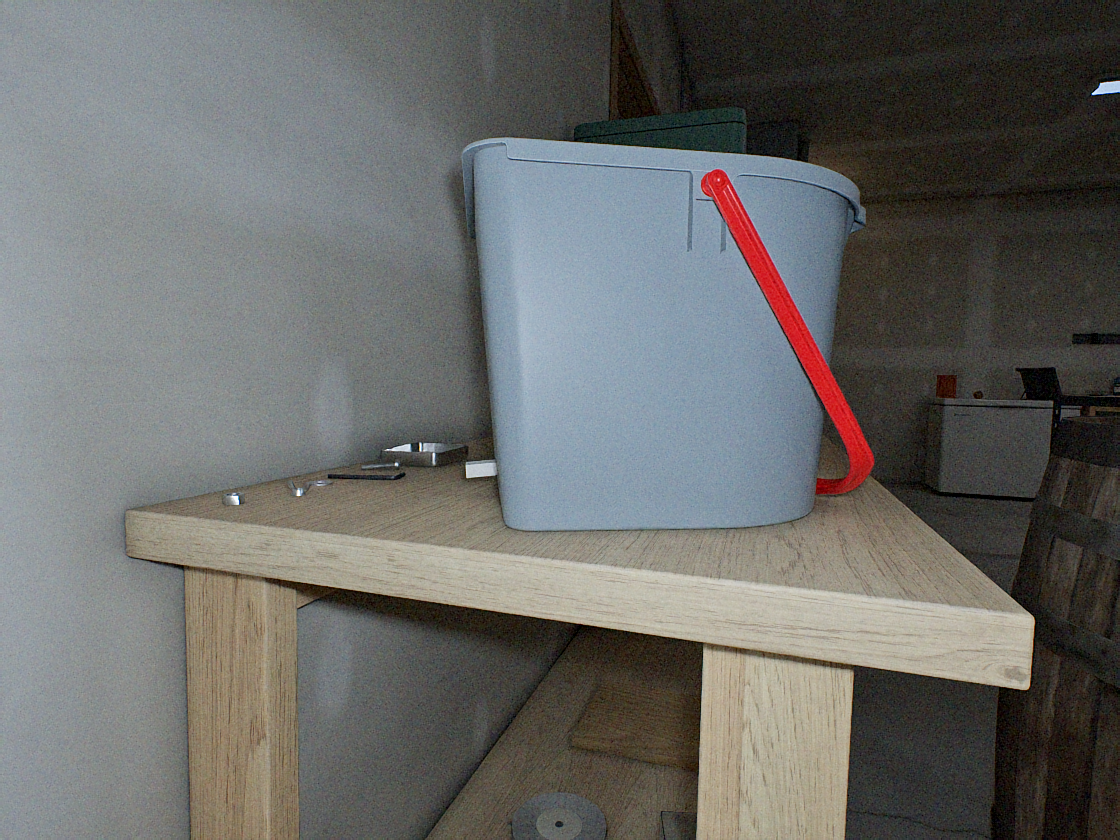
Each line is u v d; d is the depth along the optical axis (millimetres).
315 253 672
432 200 900
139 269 484
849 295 5973
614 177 411
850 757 1572
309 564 424
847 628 319
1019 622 294
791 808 382
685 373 433
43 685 430
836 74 3451
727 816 395
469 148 404
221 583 516
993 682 300
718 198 403
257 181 592
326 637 715
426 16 865
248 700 515
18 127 403
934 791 1447
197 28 524
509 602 378
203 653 527
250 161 583
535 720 1271
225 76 552
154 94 490
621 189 412
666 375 431
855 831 1313
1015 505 4960
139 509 479
